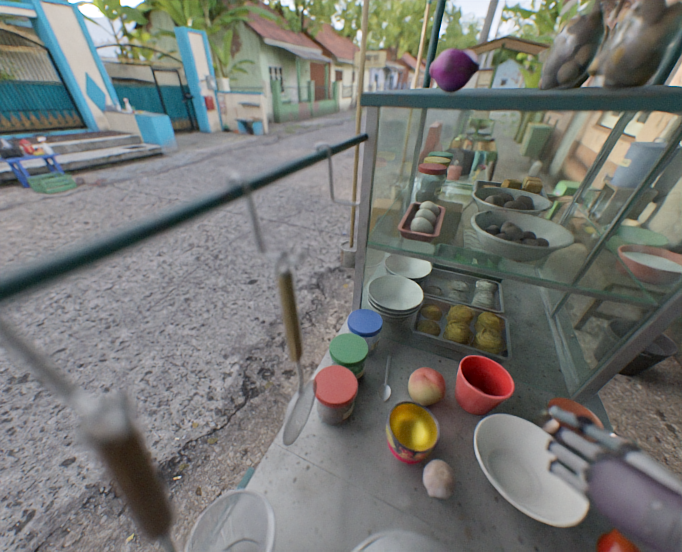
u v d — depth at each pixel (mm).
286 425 406
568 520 425
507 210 707
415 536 421
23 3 5360
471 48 3603
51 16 5713
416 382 613
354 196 2371
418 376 619
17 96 5674
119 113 6543
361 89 1924
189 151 7030
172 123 8698
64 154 5547
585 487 308
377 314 734
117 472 164
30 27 8310
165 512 206
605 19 4835
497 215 693
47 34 5707
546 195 871
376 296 864
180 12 9394
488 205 733
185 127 9102
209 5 9876
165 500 205
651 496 264
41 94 5948
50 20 5713
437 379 606
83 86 6348
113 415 149
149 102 7978
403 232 653
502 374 608
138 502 183
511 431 547
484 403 571
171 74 9675
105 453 154
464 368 642
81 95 6313
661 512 256
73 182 4506
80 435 144
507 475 519
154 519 198
